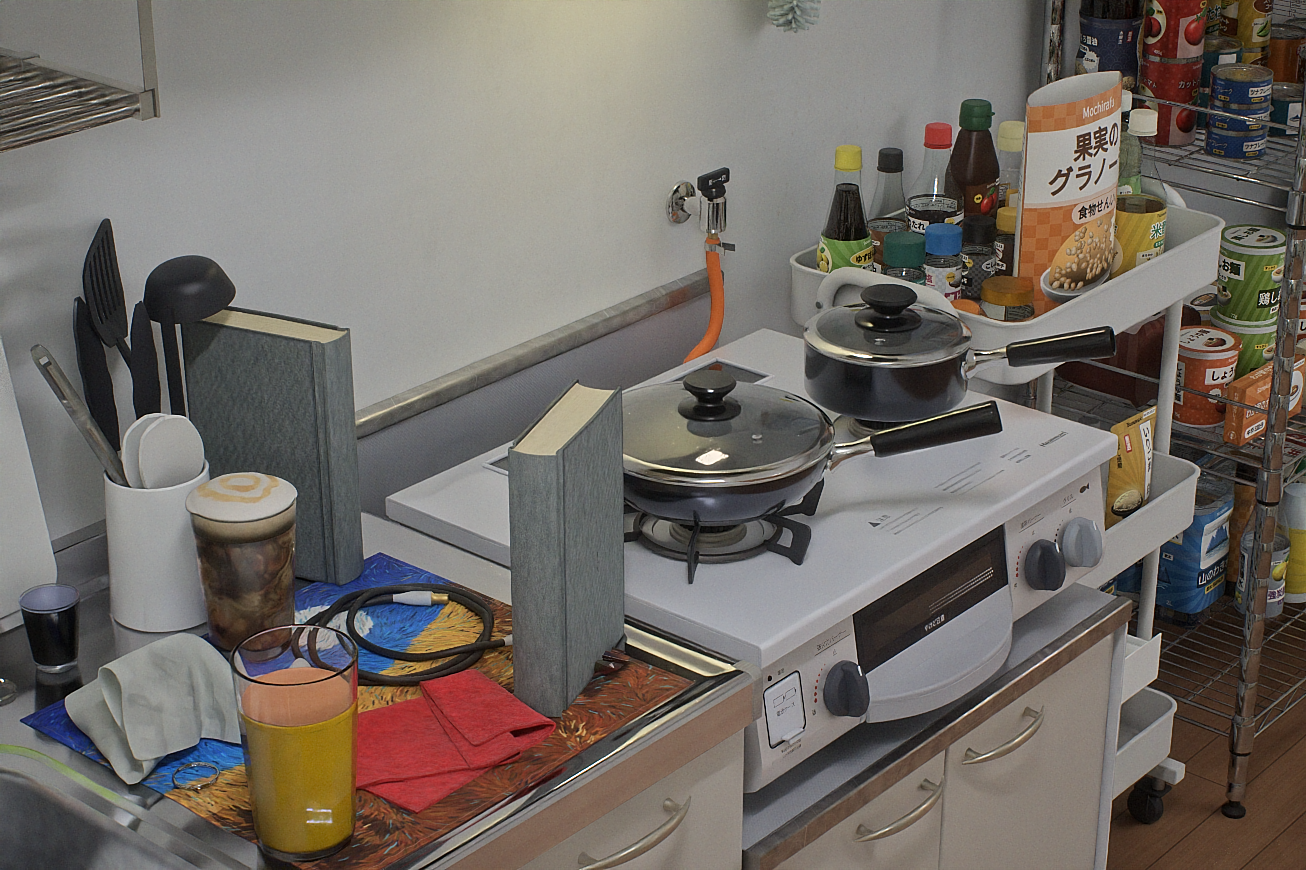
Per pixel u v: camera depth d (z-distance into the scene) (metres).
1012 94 3.089
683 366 2.555
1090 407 3.471
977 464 2.332
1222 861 3.149
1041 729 2.414
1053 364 2.623
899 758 2.184
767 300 2.800
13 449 1.977
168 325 2.012
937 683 2.184
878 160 2.759
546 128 2.434
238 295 2.179
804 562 2.146
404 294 2.341
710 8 2.581
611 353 2.578
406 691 1.945
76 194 2.014
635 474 2.080
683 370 2.545
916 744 2.205
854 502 2.256
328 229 2.242
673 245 2.640
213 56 2.086
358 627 2.041
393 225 2.305
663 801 1.939
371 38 2.220
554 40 2.409
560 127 2.449
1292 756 3.383
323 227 2.237
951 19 2.937
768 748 2.062
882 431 2.141
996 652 2.243
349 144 2.234
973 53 2.994
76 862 1.818
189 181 2.102
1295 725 3.459
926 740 2.212
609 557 1.963
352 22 2.197
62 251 2.018
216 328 2.063
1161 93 3.032
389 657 1.992
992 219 2.786
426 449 2.396
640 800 1.914
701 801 1.980
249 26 2.107
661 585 2.106
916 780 2.246
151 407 1.982
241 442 2.096
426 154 2.314
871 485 2.290
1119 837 3.200
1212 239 2.835
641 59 2.517
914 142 2.946
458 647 1.984
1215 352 3.112
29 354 2.020
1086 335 2.296
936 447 2.368
